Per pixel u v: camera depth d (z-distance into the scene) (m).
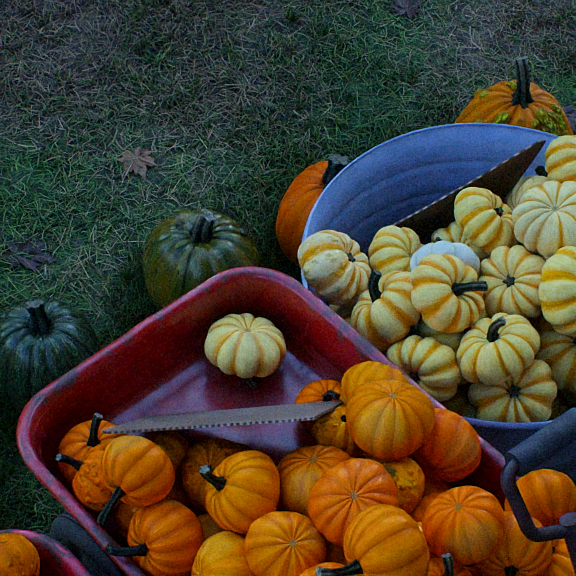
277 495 1.678
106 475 1.690
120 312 2.323
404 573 1.512
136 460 1.671
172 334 1.938
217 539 1.661
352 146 2.588
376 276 1.967
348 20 2.800
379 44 2.760
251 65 2.714
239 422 1.695
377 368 1.808
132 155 2.562
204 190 2.514
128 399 1.941
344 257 1.999
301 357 1.996
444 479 1.769
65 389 1.849
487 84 2.696
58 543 1.704
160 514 1.686
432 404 1.729
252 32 2.766
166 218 2.295
